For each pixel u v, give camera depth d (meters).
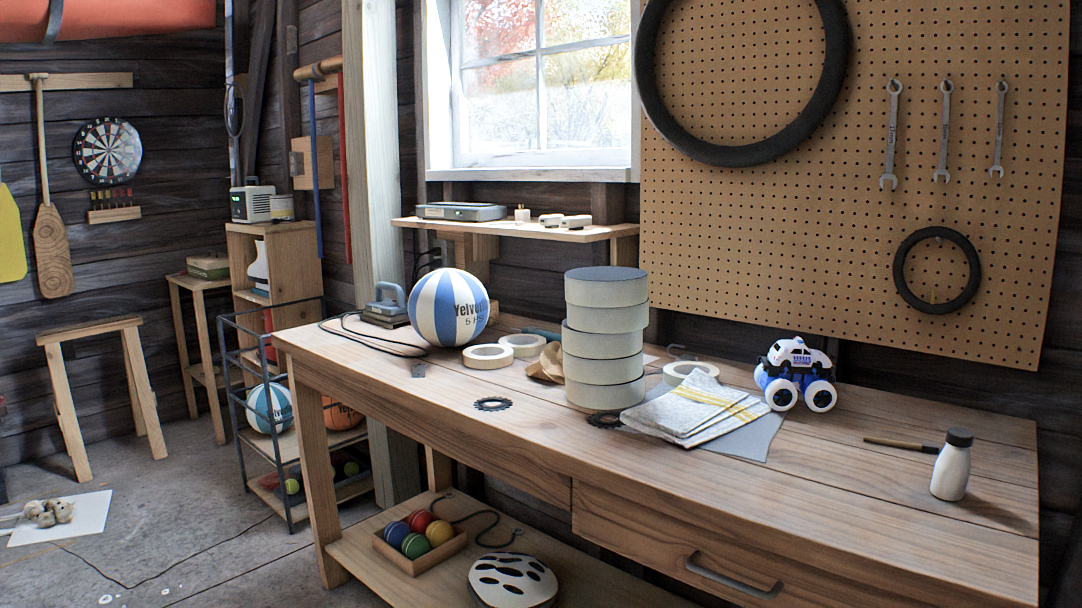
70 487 2.351
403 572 1.714
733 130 1.293
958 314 1.040
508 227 1.588
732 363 1.381
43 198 2.498
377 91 2.009
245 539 2.114
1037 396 1.036
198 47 2.982
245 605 1.749
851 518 0.738
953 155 0.998
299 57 2.724
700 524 0.811
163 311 3.066
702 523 0.808
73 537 1.985
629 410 1.061
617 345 1.115
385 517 2.009
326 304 2.901
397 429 1.346
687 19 1.311
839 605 0.703
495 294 2.069
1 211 2.301
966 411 1.038
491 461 1.138
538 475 1.056
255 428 2.315
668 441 0.998
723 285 1.378
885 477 0.833
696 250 1.409
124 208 2.776
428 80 1.965
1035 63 0.863
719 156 1.263
